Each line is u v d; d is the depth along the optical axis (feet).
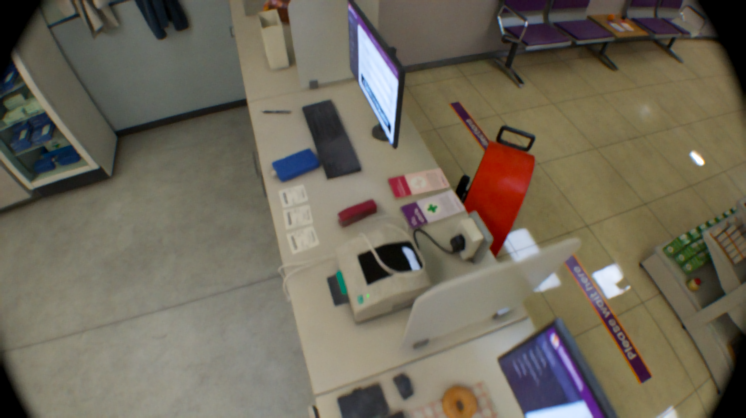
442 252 3.605
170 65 7.961
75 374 5.498
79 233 7.186
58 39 6.399
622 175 8.281
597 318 6.220
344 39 4.688
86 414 5.133
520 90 10.150
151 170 8.240
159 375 5.595
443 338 3.105
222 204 7.660
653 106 10.003
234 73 8.746
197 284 6.572
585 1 9.931
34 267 6.669
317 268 3.490
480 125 9.208
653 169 8.432
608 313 6.269
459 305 2.376
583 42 9.432
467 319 2.876
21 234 7.140
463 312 2.601
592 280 6.665
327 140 4.459
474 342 3.084
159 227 7.301
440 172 4.174
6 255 6.804
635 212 7.630
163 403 5.342
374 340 3.092
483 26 10.014
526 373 2.116
